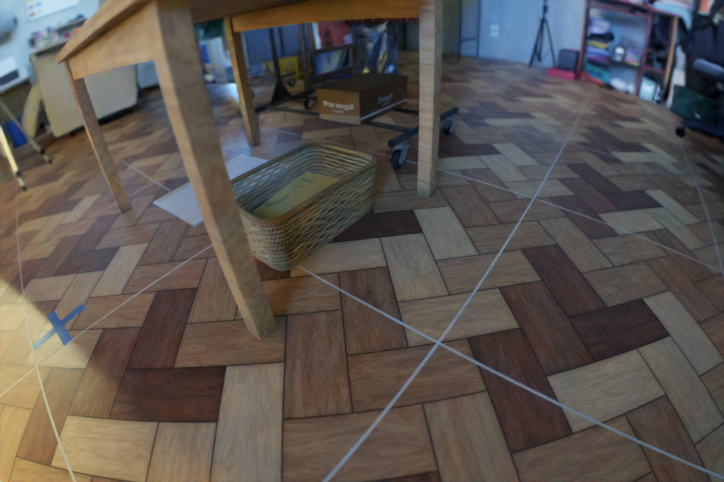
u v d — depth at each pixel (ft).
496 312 1.934
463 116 4.911
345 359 1.770
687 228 2.403
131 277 2.416
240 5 2.049
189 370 1.742
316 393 1.617
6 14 6.083
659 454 1.086
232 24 3.402
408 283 2.190
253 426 1.482
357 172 2.499
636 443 1.169
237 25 3.362
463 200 2.951
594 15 7.560
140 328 1.996
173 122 1.156
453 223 2.682
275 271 2.371
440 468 1.275
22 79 7.256
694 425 1.126
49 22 7.903
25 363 1.722
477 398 1.520
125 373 1.715
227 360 1.794
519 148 3.858
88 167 4.779
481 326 1.865
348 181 2.456
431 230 2.627
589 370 1.538
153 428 1.453
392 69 6.957
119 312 2.116
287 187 2.840
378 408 1.533
